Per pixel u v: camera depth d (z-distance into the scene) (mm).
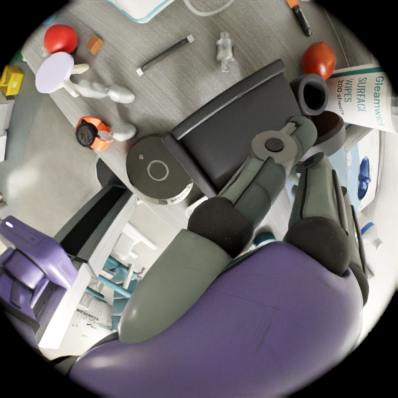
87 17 118
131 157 240
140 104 216
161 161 243
